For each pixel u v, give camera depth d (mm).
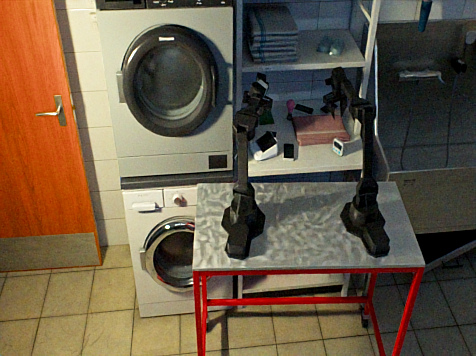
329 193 2361
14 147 2717
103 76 2734
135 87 2145
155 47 2051
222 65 2172
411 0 2717
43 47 2442
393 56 2856
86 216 3014
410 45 2832
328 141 2641
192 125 2255
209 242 2124
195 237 2143
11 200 2898
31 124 2654
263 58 2438
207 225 2195
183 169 2437
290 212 2264
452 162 3106
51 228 3035
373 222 2149
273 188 2378
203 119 2248
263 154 2517
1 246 3069
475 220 2704
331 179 3261
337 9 2694
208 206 2281
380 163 2573
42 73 2511
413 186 2522
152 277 2730
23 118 2631
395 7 2727
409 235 2178
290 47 2422
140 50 2041
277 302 2823
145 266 2701
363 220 2157
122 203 3203
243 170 2034
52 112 2563
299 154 2580
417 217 2639
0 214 2942
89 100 2799
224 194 2340
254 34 2364
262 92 2128
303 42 2619
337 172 3281
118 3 1949
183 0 1999
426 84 2980
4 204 2908
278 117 2816
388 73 2910
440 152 3176
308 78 2892
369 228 2123
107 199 3172
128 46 2076
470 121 3163
